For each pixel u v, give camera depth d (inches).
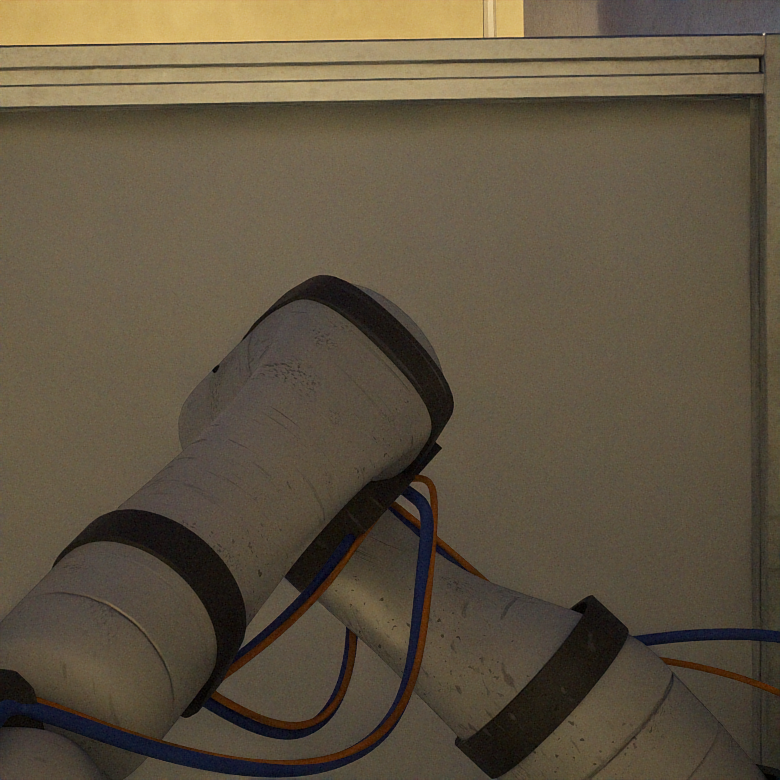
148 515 28.05
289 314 32.83
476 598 34.50
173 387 51.11
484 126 50.99
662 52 49.53
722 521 52.36
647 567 52.35
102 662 25.62
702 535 52.36
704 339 51.87
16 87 48.60
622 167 51.31
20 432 50.97
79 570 27.03
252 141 50.65
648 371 51.86
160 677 26.29
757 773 34.32
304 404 31.08
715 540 52.40
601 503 52.11
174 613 26.96
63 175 50.42
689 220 51.55
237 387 33.28
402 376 33.05
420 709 52.32
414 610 31.94
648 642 36.67
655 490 52.17
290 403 30.94
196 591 27.47
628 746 32.98
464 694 33.54
